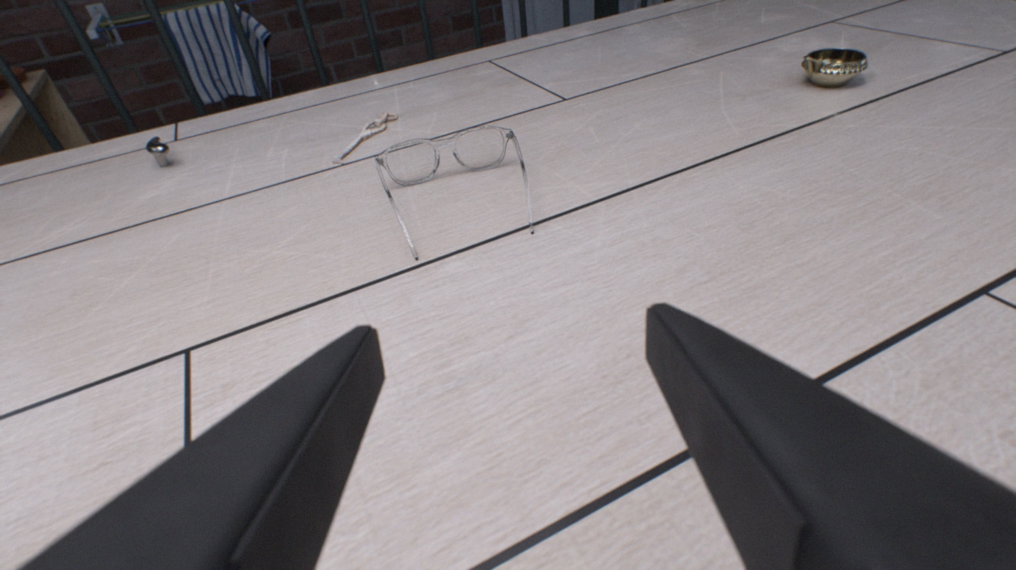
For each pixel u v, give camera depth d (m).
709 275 0.393
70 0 1.755
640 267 0.409
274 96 2.184
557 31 0.993
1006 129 0.514
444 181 0.560
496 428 0.307
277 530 0.075
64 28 1.781
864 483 0.067
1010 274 0.359
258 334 0.397
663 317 0.125
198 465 0.083
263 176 0.622
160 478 0.080
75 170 0.703
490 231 0.473
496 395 0.326
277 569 0.075
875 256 0.389
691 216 0.457
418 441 0.306
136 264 0.496
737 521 0.083
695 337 0.112
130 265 0.496
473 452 0.296
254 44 1.783
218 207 0.571
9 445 0.338
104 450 0.326
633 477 0.273
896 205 0.436
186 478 0.080
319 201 0.556
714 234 0.432
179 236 0.530
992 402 0.285
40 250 0.539
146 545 0.067
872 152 0.508
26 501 0.303
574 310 0.379
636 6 2.821
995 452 0.263
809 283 0.374
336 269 0.453
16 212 0.618
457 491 0.278
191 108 2.065
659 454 0.282
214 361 0.379
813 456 0.073
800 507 0.067
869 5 0.897
